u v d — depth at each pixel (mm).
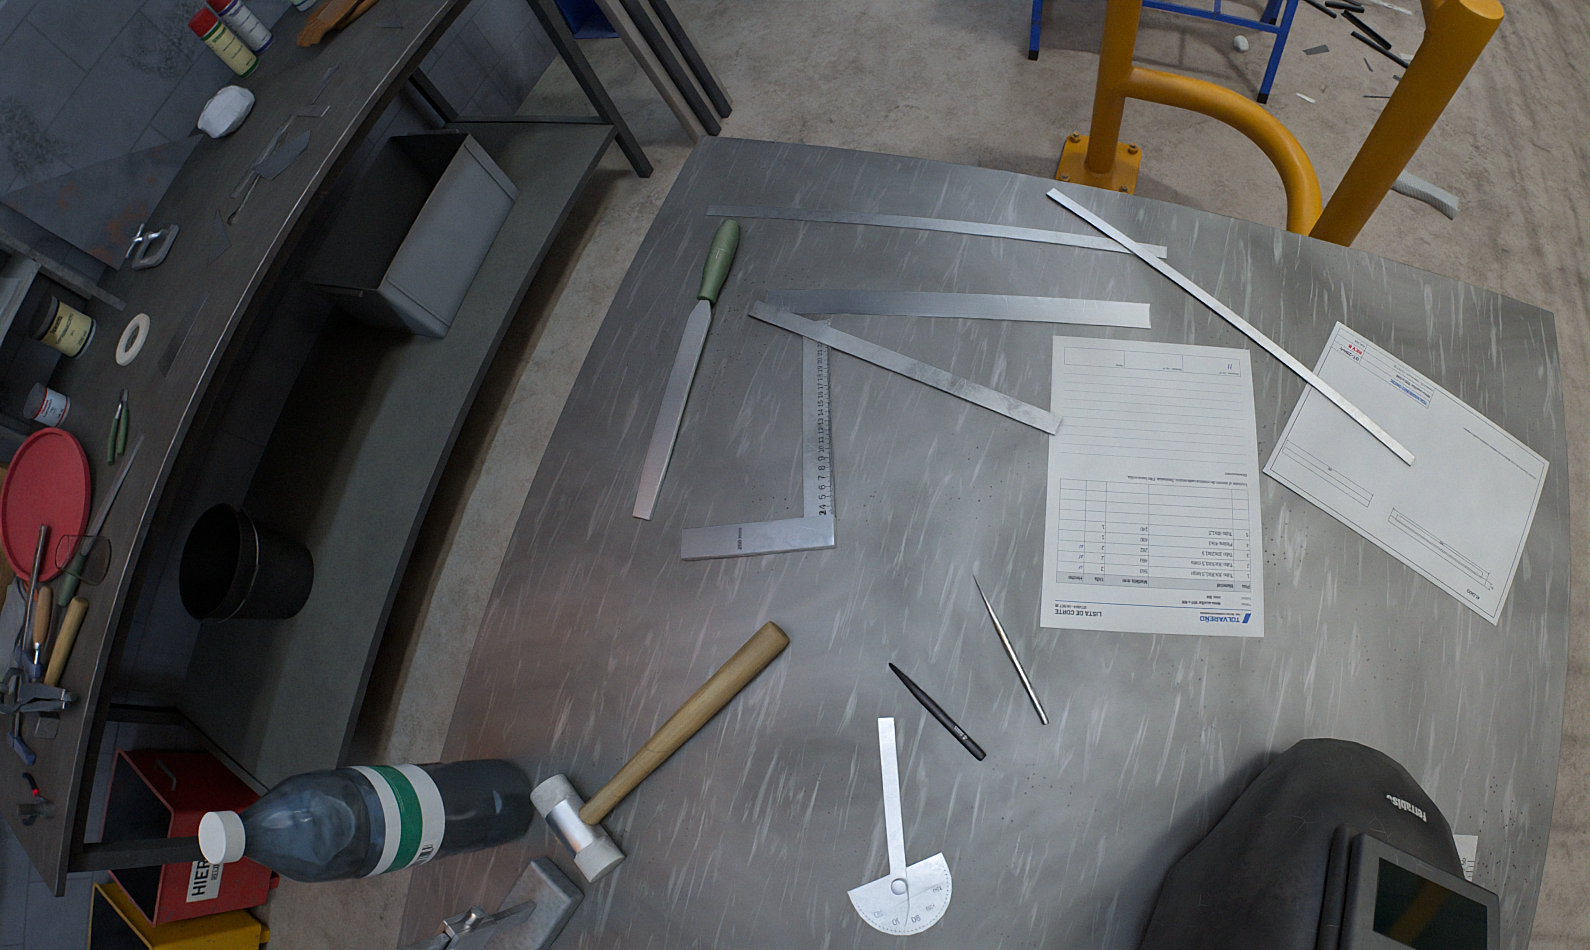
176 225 944
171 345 847
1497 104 1947
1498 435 631
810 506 647
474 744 594
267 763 1226
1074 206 744
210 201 970
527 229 1660
